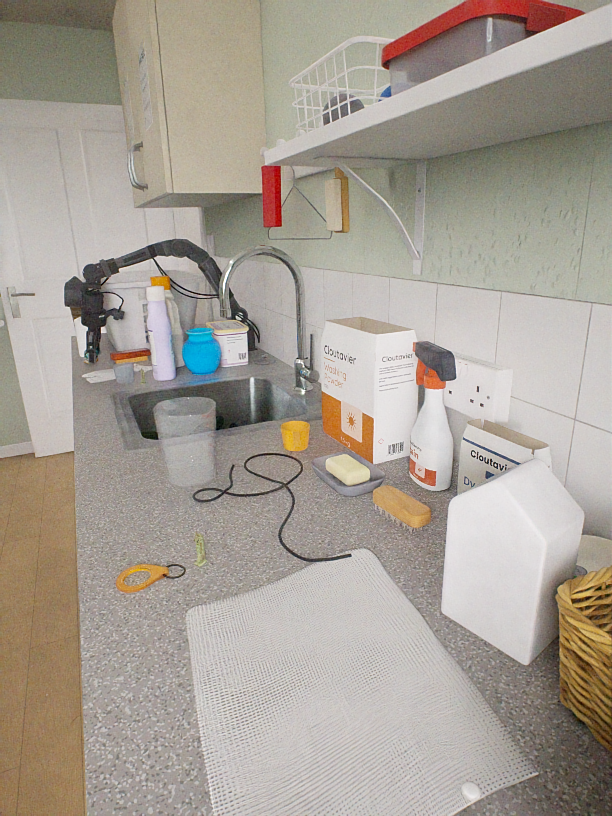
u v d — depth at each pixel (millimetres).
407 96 506
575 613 389
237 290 1972
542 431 717
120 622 547
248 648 502
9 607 1899
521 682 461
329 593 581
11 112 2648
